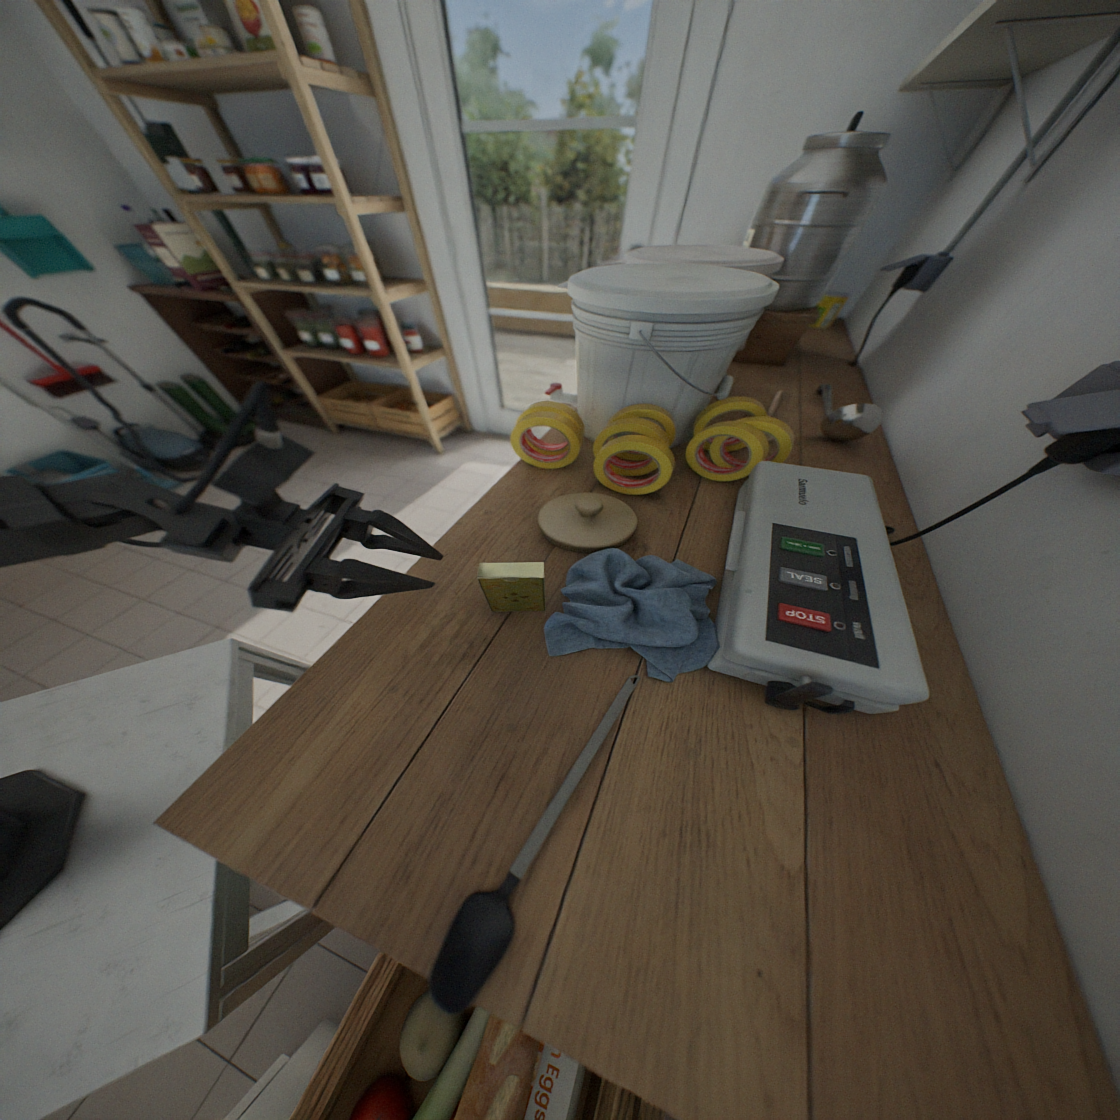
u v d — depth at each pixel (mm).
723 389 554
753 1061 193
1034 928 227
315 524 307
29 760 420
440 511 1784
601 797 276
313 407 2158
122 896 340
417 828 262
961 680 341
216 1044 679
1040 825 261
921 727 312
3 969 308
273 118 1308
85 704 465
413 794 277
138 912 333
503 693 331
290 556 278
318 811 269
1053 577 318
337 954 759
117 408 1904
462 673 345
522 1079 335
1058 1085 188
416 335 1756
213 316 2086
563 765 291
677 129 1029
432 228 1437
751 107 966
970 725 313
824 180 653
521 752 297
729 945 222
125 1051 279
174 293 1709
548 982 212
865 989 210
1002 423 439
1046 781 267
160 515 232
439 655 358
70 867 354
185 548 243
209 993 301
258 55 939
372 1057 424
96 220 1620
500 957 209
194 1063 665
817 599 314
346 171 1376
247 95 1276
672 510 518
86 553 1576
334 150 1332
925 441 566
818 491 425
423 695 330
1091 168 470
